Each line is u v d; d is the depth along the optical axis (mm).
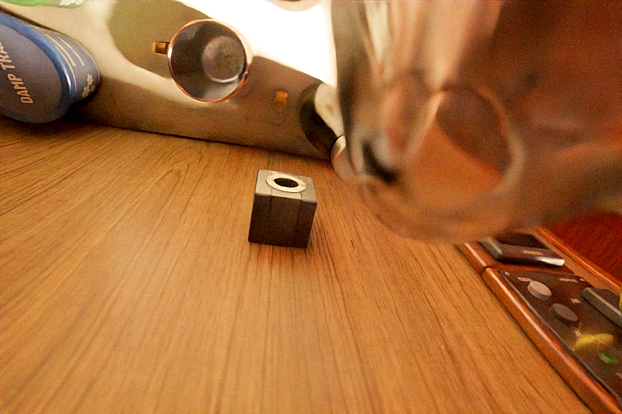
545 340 204
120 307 164
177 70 337
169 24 362
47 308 151
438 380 171
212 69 396
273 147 463
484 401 163
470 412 155
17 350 131
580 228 1114
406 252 295
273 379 151
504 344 209
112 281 179
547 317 219
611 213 1005
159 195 282
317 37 394
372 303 221
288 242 256
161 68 386
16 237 190
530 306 229
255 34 383
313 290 220
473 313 234
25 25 281
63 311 152
